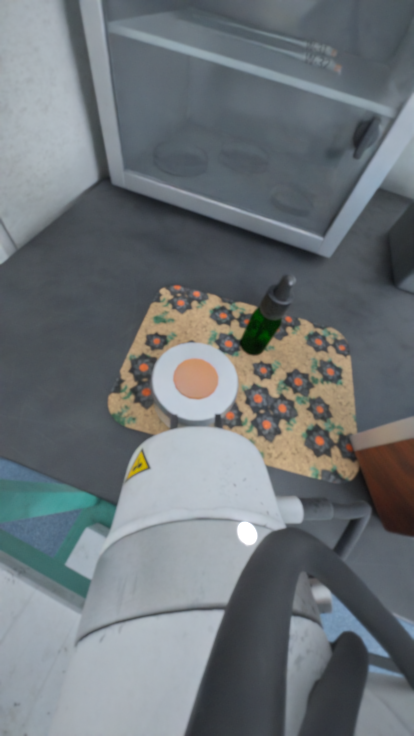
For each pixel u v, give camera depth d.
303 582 0.071
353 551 0.180
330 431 0.222
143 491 0.098
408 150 0.449
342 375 0.254
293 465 0.202
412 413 0.246
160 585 0.059
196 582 0.059
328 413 0.230
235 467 0.106
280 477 0.199
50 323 0.239
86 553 0.523
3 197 0.274
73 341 0.233
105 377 0.220
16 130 0.261
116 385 0.215
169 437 0.120
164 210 0.357
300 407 0.229
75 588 0.151
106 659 0.052
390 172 0.482
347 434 0.222
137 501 0.095
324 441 0.216
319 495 0.196
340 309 0.306
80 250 0.294
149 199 0.366
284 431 0.216
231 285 0.300
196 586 0.058
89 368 0.222
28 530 0.774
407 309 0.324
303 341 0.269
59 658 0.120
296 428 0.218
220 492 0.093
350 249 0.375
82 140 0.347
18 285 0.256
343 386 0.247
